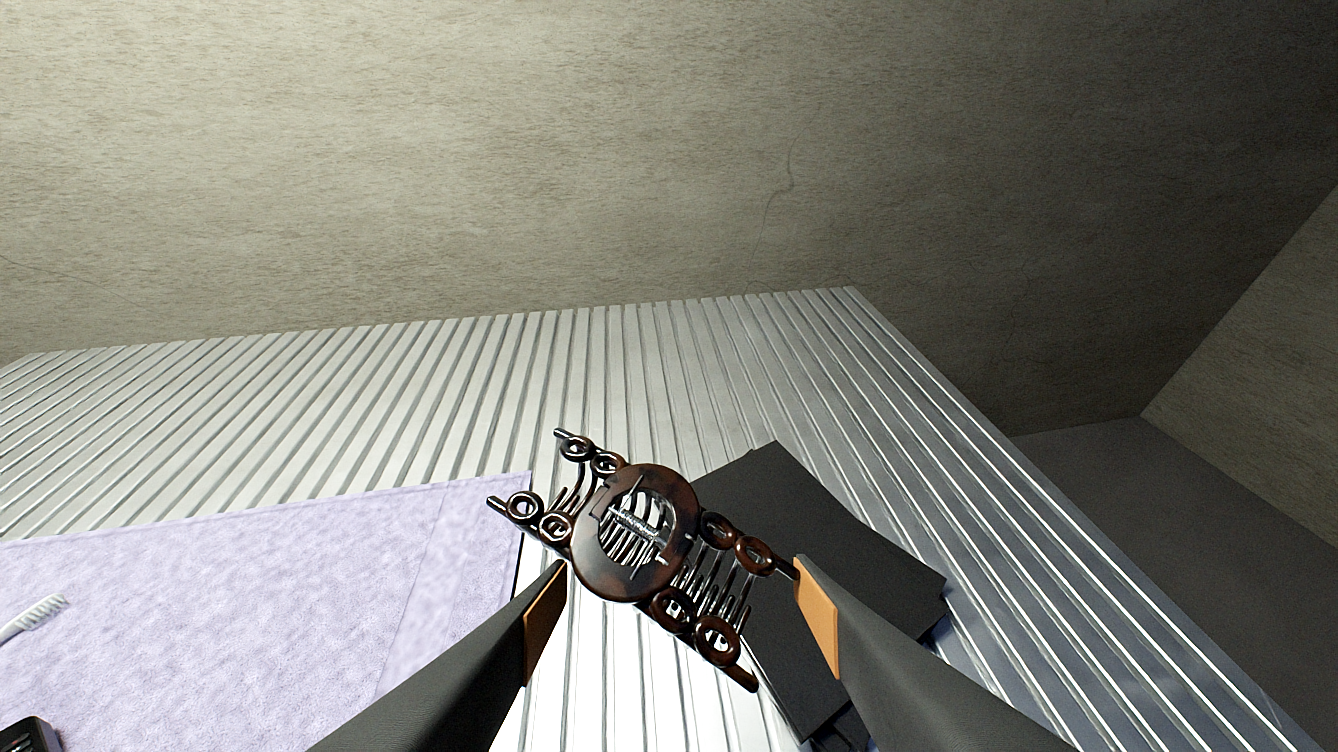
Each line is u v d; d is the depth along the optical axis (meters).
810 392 0.631
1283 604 1.119
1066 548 0.436
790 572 0.146
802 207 0.907
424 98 0.679
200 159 0.670
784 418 0.605
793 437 0.576
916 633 0.349
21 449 0.553
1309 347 1.243
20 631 0.377
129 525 0.464
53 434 0.576
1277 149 1.056
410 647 0.365
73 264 0.718
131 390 0.647
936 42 0.772
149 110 0.626
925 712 0.076
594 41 0.678
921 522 0.470
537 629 0.122
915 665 0.088
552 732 0.322
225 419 0.595
